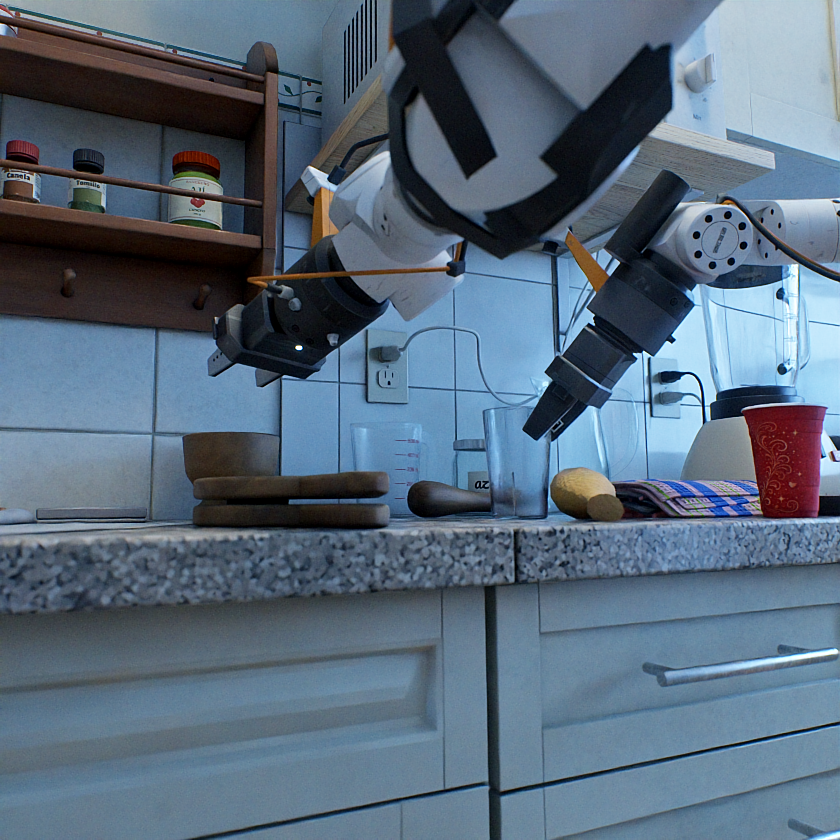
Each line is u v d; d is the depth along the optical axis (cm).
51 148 101.4
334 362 115.0
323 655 51.0
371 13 98.4
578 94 35.3
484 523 65.2
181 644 47.0
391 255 57.7
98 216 91.4
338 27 110.3
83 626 44.7
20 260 96.5
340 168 75.4
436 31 35.9
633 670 62.9
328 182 75.7
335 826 49.9
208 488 63.5
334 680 51.4
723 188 107.6
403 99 40.6
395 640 53.2
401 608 53.7
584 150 36.8
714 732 65.0
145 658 46.0
